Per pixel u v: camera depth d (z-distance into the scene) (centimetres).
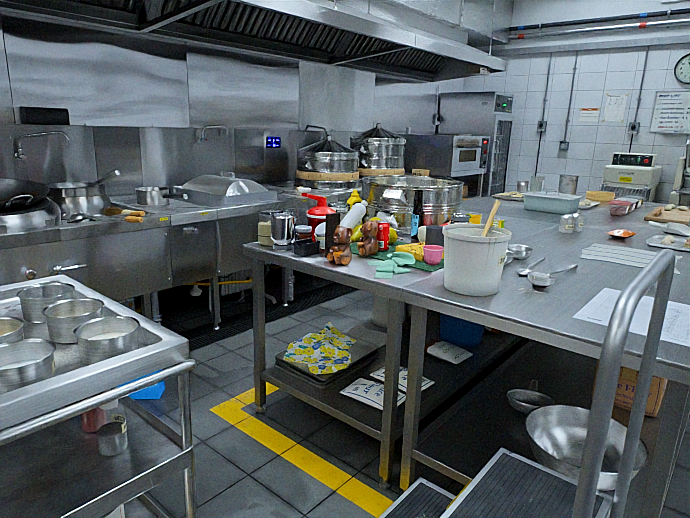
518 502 108.5
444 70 588.1
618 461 158.7
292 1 296.9
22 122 284.1
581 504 68.7
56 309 123.7
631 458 105.4
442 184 269.4
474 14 545.0
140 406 137.1
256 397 222.5
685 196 481.8
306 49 426.3
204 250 288.2
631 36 541.4
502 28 603.5
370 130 450.7
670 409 114.5
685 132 520.8
